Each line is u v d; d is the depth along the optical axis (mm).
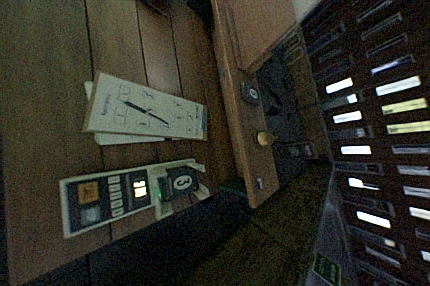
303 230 1442
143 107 279
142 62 308
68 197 177
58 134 197
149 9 347
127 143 258
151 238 923
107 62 258
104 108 232
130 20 306
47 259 171
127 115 255
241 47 338
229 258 1176
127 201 221
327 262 979
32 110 184
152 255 910
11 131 169
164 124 306
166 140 306
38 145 182
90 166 215
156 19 357
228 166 461
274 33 250
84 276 682
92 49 245
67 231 172
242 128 301
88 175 197
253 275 1003
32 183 173
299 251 1091
